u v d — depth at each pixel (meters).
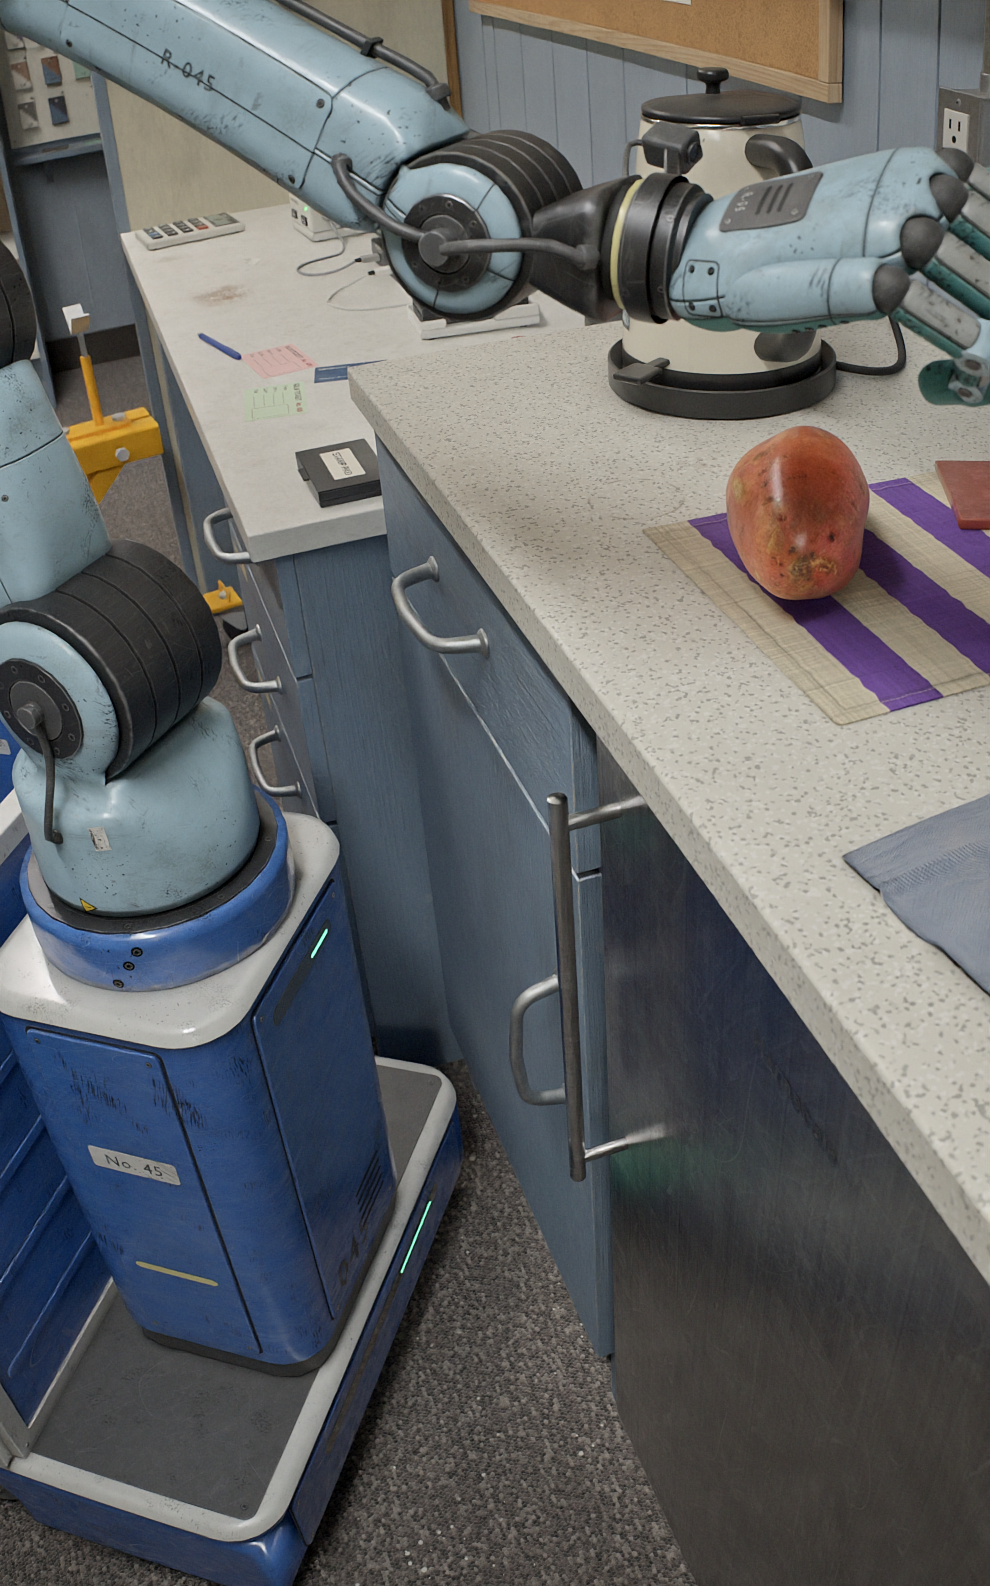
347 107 0.586
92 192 3.799
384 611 1.361
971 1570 0.578
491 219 0.577
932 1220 0.547
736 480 0.771
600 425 1.027
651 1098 0.907
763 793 0.652
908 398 1.044
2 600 0.860
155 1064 0.945
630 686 0.733
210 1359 1.213
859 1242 0.626
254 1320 1.135
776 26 1.317
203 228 2.202
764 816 0.638
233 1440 1.146
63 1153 1.065
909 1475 0.627
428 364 1.162
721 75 0.952
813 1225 0.678
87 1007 0.950
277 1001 1.002
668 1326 1.013
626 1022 0.920
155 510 3.151
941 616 0.771
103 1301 1.248
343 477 1.308
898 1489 0.644
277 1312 1.126
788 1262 0.726
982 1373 0.531
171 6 0.590
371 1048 1.219
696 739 0.691
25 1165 1.112
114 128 2.205
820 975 0.553
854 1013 0.535
